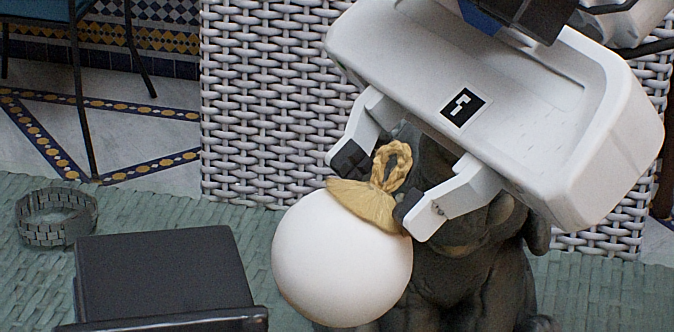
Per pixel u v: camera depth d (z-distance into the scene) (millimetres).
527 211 905
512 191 638
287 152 1390
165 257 742
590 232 1361
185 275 729
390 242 649
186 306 705
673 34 1254
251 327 669
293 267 648
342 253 639
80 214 1114
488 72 648
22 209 1139
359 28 716
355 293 643
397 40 695
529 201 616
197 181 2617
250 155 1436
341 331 950
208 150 1410
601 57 605
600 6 644
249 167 1411
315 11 1318
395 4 714
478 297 932
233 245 755
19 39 3018
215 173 1421
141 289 716
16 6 2510
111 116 2828
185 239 758
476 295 931
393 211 643
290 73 1351
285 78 1355
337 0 1309
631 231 1353
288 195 1413
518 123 619
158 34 2932
